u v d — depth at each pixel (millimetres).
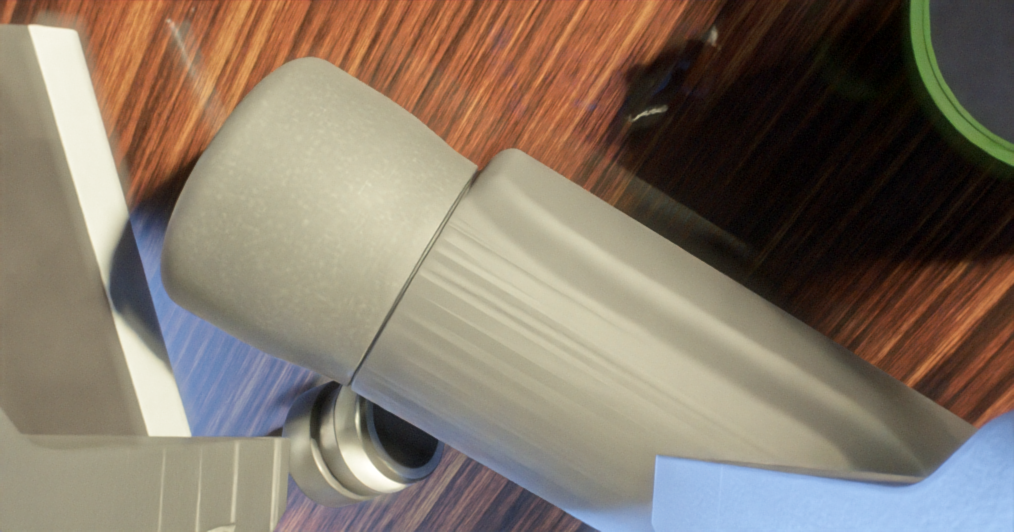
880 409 225
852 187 263
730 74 255
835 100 254
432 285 205
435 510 327
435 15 259
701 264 239
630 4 251
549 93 264
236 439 94
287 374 312
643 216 274
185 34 271
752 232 272
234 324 216
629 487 216
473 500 323
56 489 57
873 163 260
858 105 254
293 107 205
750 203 269
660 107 261
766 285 278
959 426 243
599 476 216
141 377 249
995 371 280
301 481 274
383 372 214
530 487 232
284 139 200
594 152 269
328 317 207
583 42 257
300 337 212
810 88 254
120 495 66
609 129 266
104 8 271
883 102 253
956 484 54
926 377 283
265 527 101
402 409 224
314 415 275
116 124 284
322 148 202
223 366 314
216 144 198
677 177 269
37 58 230
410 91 269
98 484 63
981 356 278
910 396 241
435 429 226
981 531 51
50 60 233
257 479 98
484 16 258
